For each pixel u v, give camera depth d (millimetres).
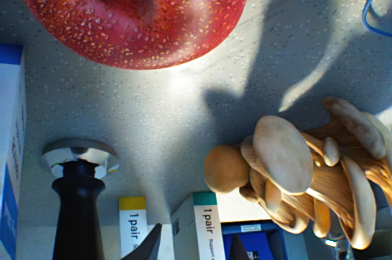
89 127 250
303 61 213
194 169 338
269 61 209
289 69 218
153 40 147
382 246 2582
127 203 380
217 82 221
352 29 191
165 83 216
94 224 253
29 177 313
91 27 139
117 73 202
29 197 357
